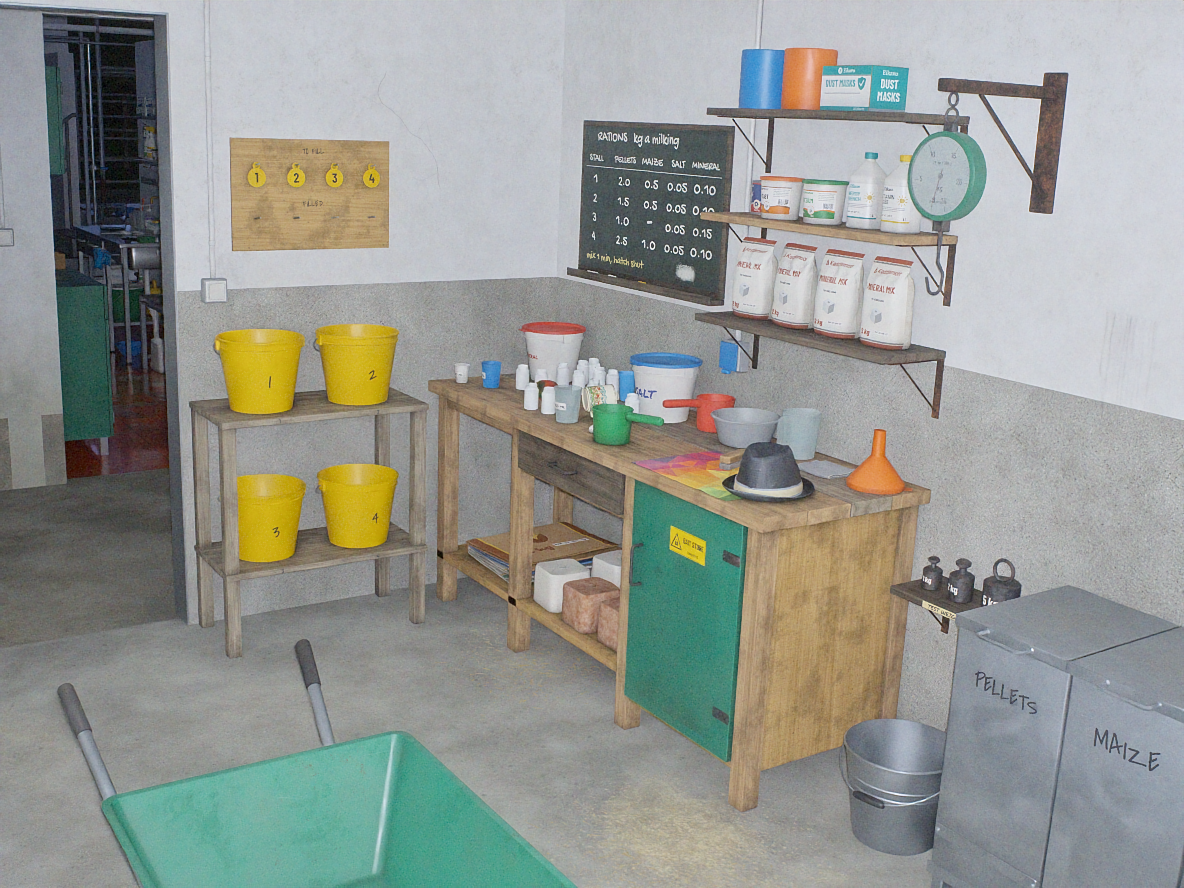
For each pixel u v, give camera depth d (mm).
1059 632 2837
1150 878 2579
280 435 4661
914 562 3683
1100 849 2675
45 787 3481
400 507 4995
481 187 4881
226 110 4300
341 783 2612
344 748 2624
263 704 4034
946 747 3013
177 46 4168
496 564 4699
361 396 4475
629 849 3309
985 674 2892
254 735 3831
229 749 3740
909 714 3756
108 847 3212
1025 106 3212
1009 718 2848
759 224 3722
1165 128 2900
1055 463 3245
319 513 4813
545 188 5033
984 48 3299
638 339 4718
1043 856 2805
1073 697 2698
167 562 5255
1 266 5909
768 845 3352
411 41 4600
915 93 3507
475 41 4735
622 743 3879
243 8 4255
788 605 3449
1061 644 2769
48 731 3794
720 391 4348
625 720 3954
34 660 4275
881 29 3586
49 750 3683
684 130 4344
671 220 4454
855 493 3524
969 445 3473
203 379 4461
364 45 4509
